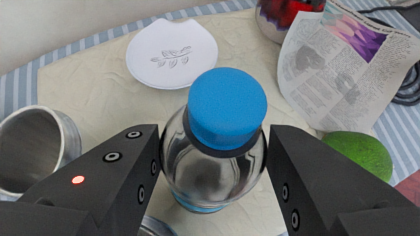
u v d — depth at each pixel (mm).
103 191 64
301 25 218
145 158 93
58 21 273
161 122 242
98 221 52
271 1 227
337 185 64
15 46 273
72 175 71
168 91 256
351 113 258
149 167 98
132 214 74
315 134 246
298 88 267
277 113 253
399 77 258
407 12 376
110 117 241
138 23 298
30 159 149
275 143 102
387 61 281
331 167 74
